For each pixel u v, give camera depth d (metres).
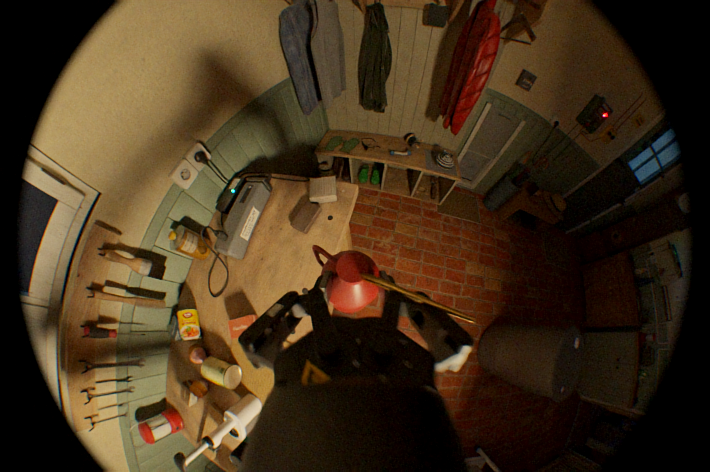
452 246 1.339
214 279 0.435
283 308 0.097
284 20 0.285
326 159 1.482
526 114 0.593
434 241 1.368
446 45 0.466
